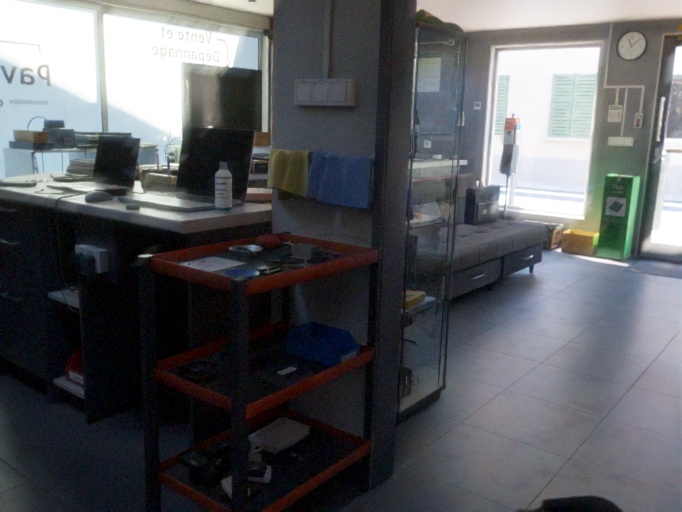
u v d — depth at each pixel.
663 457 2.443
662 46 5.874
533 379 3.159
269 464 2.008
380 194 1.965
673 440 2.579
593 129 6.346
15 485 2.132
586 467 2.354
